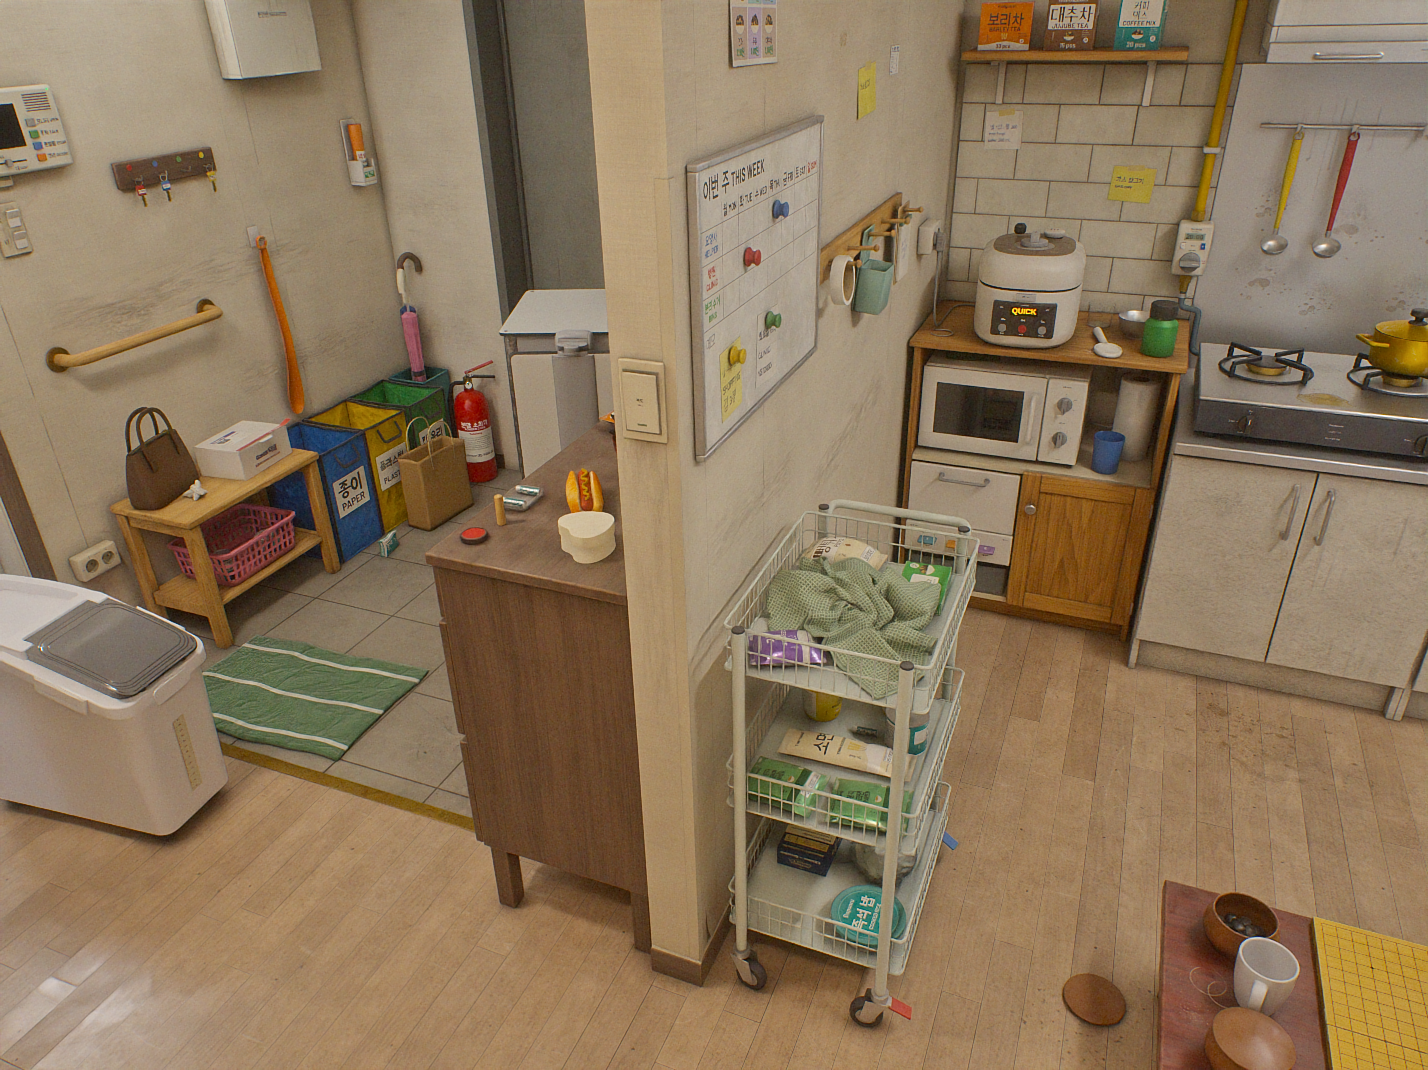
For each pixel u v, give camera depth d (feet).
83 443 9.377
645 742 5.773
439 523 12.208
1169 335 8.587
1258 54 8.539
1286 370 8.614
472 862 7.516
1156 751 8.437
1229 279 9.334
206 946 6.915
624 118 4.184
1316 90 8.476
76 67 8.770
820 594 5.889
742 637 5.311
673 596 5.217
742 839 5.975
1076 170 9.413
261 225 10.828
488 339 12.821
